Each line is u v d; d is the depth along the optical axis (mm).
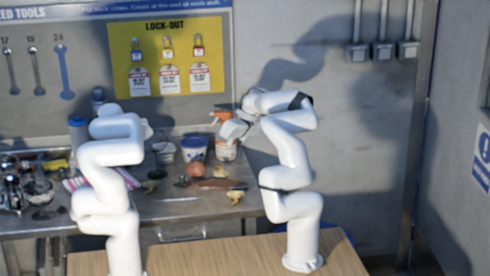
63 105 3112
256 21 3073
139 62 3068
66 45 2983
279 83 3234
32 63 2985
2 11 2875
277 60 3177
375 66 3264
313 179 3516
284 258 2679
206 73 3127
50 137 3177
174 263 2676
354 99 3332
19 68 3001
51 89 3068
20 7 2878
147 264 2673
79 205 2354
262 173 2490
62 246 3291
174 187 3028
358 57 3163
